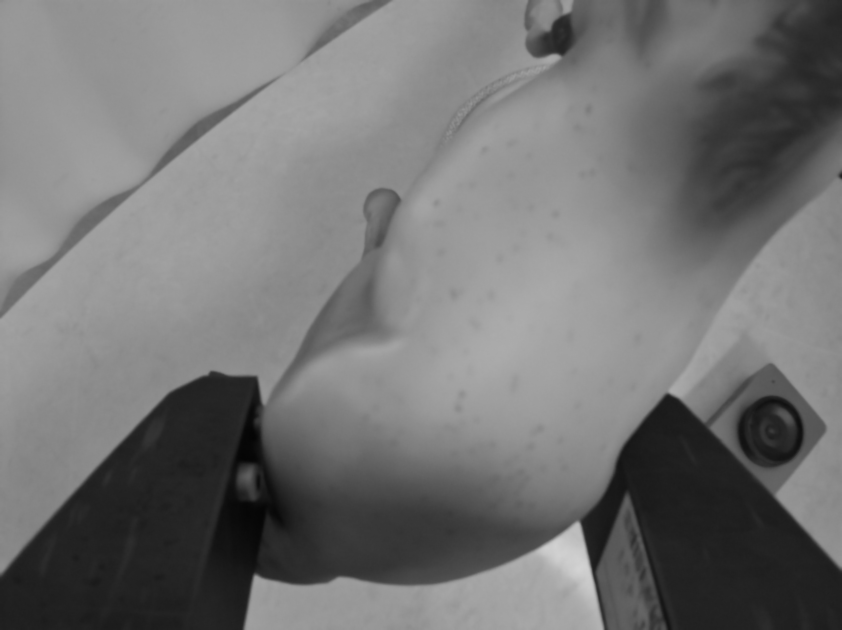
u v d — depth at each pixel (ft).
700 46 0.202
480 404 0.260
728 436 0.951
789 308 1.117
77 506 0.277
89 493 0.285
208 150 1.264
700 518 0.283
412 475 0.267
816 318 1.109
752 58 0.188
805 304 1.120
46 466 1.029
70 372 1.094
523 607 0.944
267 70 1.295
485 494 0.270
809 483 0.996
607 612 0.314
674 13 0.212
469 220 0.269
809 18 0.168
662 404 0.355
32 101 0.923
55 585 0.237
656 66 0.218
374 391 0.263
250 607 0.947
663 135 0.223
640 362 0.265
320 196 1.215
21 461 1.031
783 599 0.241
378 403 0.262
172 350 1.107
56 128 1.003
